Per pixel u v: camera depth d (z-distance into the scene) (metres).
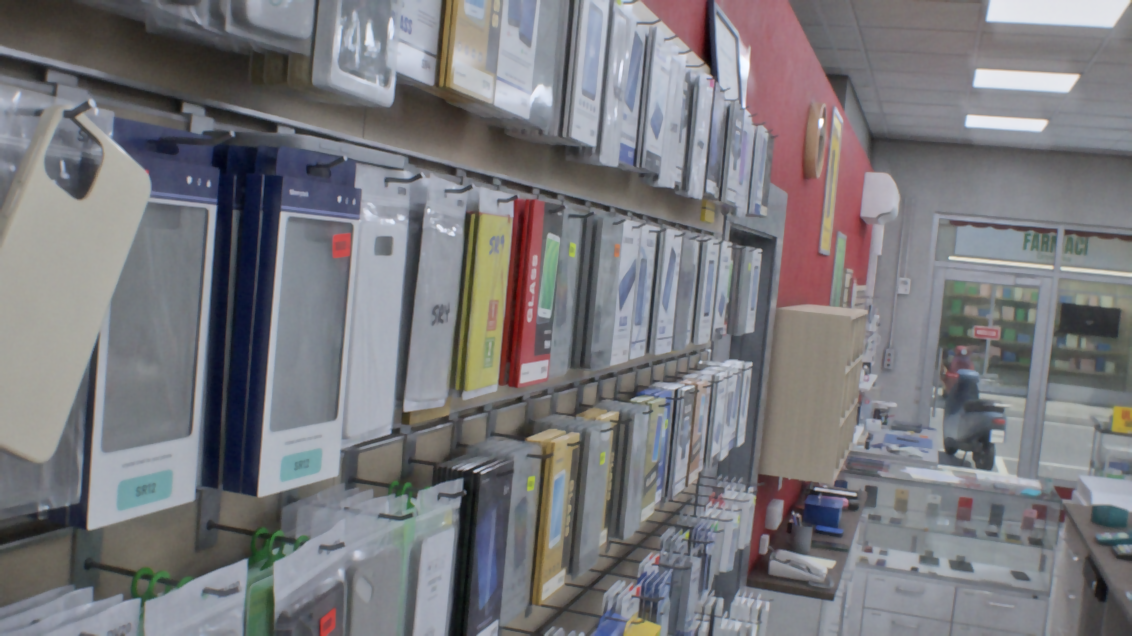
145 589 0.754
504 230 1.055
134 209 0.559
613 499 1.615
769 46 3.135
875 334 9.148
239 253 0.731
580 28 1.202
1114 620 4.274
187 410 0.662
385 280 0.851
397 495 1.008
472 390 1.028
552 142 1.282
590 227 1.355
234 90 0.793
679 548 1.977
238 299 0.699
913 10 5.228
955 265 9.905
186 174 0.635
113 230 0.545
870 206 7.363
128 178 0.552
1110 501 5.807
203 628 0.675
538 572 1.277
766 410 3.845
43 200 0.500
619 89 1.359
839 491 5.577
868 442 7.062
